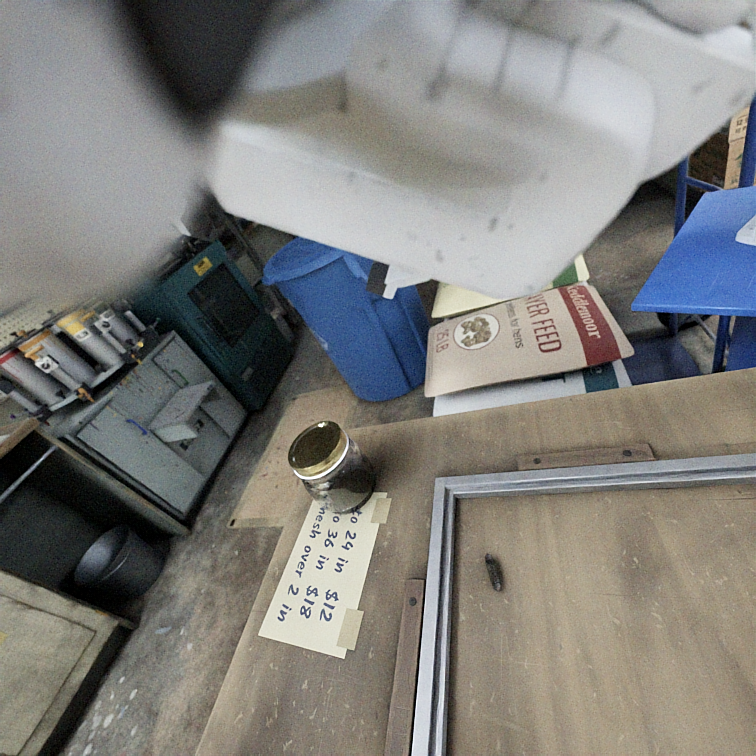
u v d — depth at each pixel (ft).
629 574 0.926
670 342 4.762
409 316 5.698
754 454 0.968
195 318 6.863
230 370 7.475
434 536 1.188
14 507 5.689
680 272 1.701
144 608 5.382
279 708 1.049
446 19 0.211
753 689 0.711
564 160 0.243
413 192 0.320
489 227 0.327
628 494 1.063
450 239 0.357
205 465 6.787
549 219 0.298
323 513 1.510
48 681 4.184
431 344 4.080
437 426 1.593
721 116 0.235
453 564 1.133
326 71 0.227
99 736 4.229
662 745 0.709
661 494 1.026
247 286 8.321
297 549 1.433
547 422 1.363
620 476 1.085
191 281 6.937
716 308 1.469
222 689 1.160
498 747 0.803
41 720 4.081
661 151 0.266
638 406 1.251
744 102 0.225
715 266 1.633
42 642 4.199
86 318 5.002
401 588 1.148
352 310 5.285
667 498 1.012
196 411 6.827
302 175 0.327
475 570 1.092
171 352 6.520
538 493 1.173
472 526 1.195
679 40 0.205
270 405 8.223
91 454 5.160
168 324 6.871
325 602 1.222
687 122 0.244
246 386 7.826
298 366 9.058
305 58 0.227
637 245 6.655
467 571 1.100
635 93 0.222
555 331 3.281
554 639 0.896
